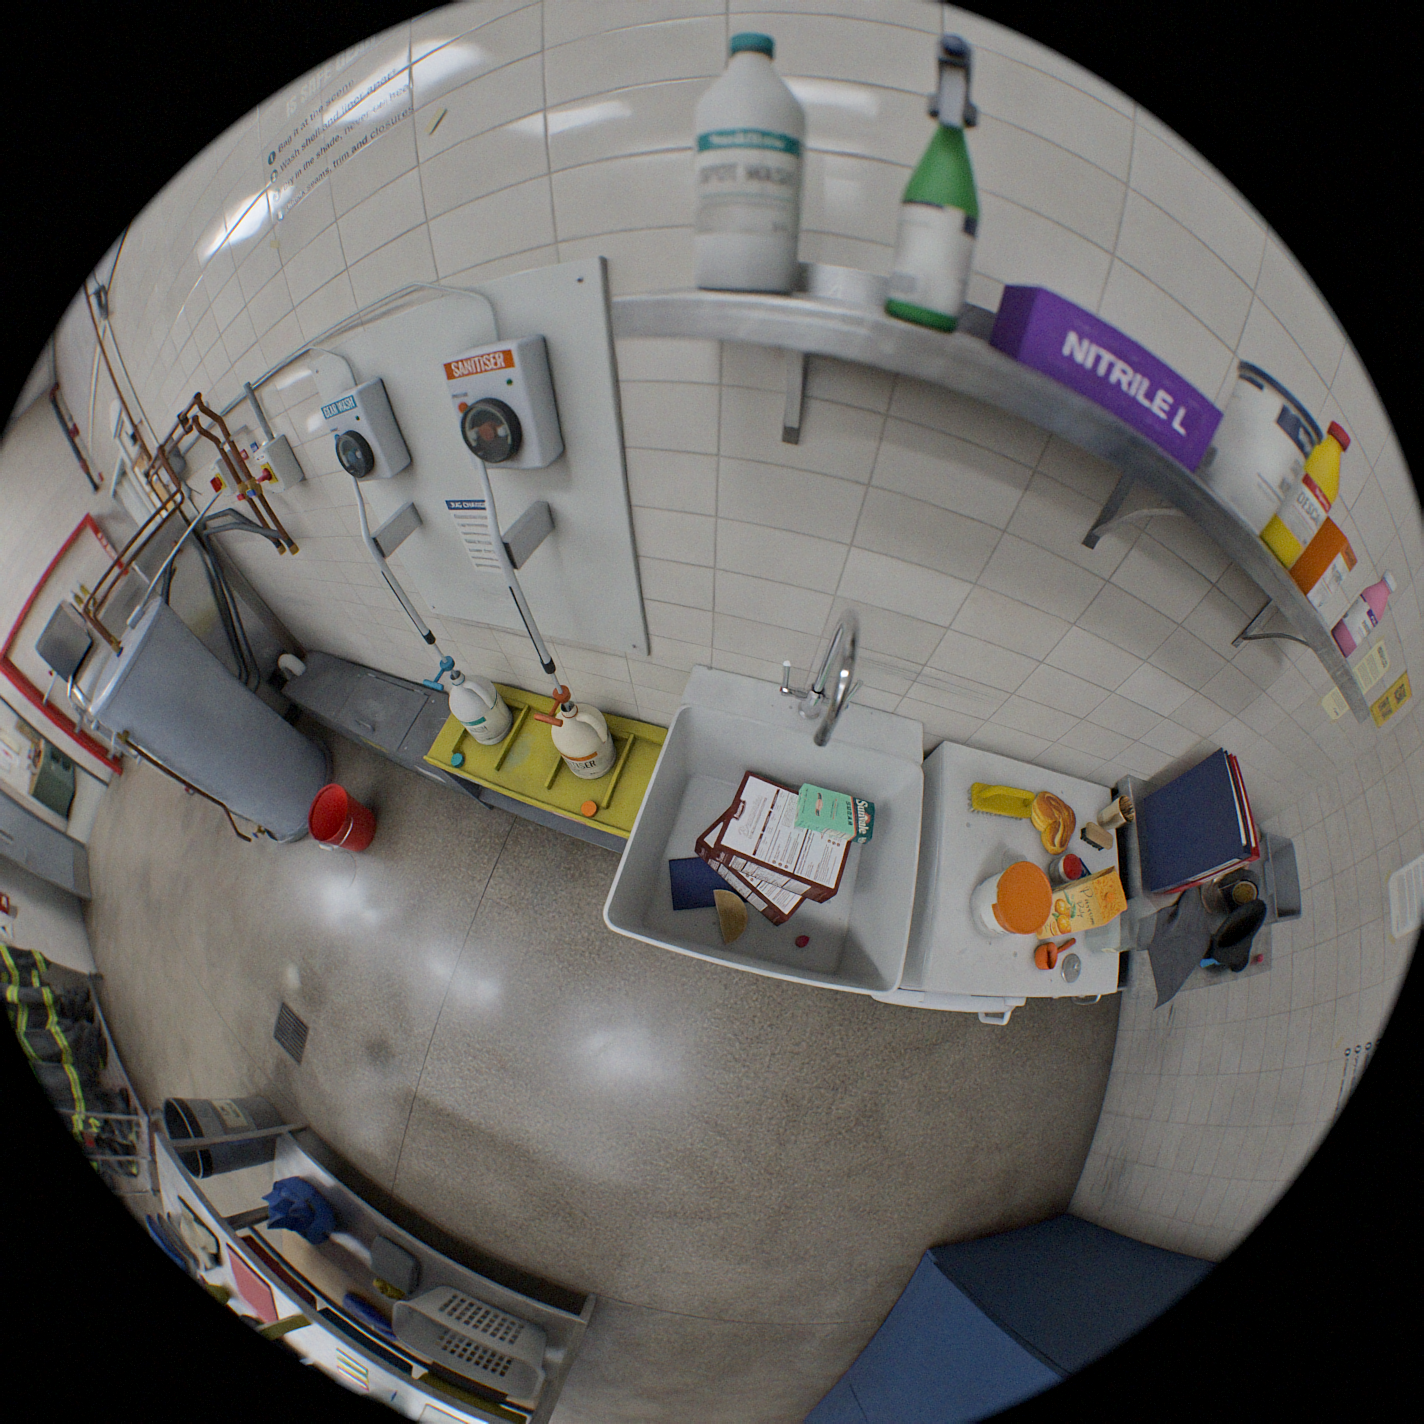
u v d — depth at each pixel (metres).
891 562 0.598
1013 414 0.336
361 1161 0.726
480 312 0.362
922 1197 0.767
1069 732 0.742
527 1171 0.880
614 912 0.730
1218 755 0.466
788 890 0.887
